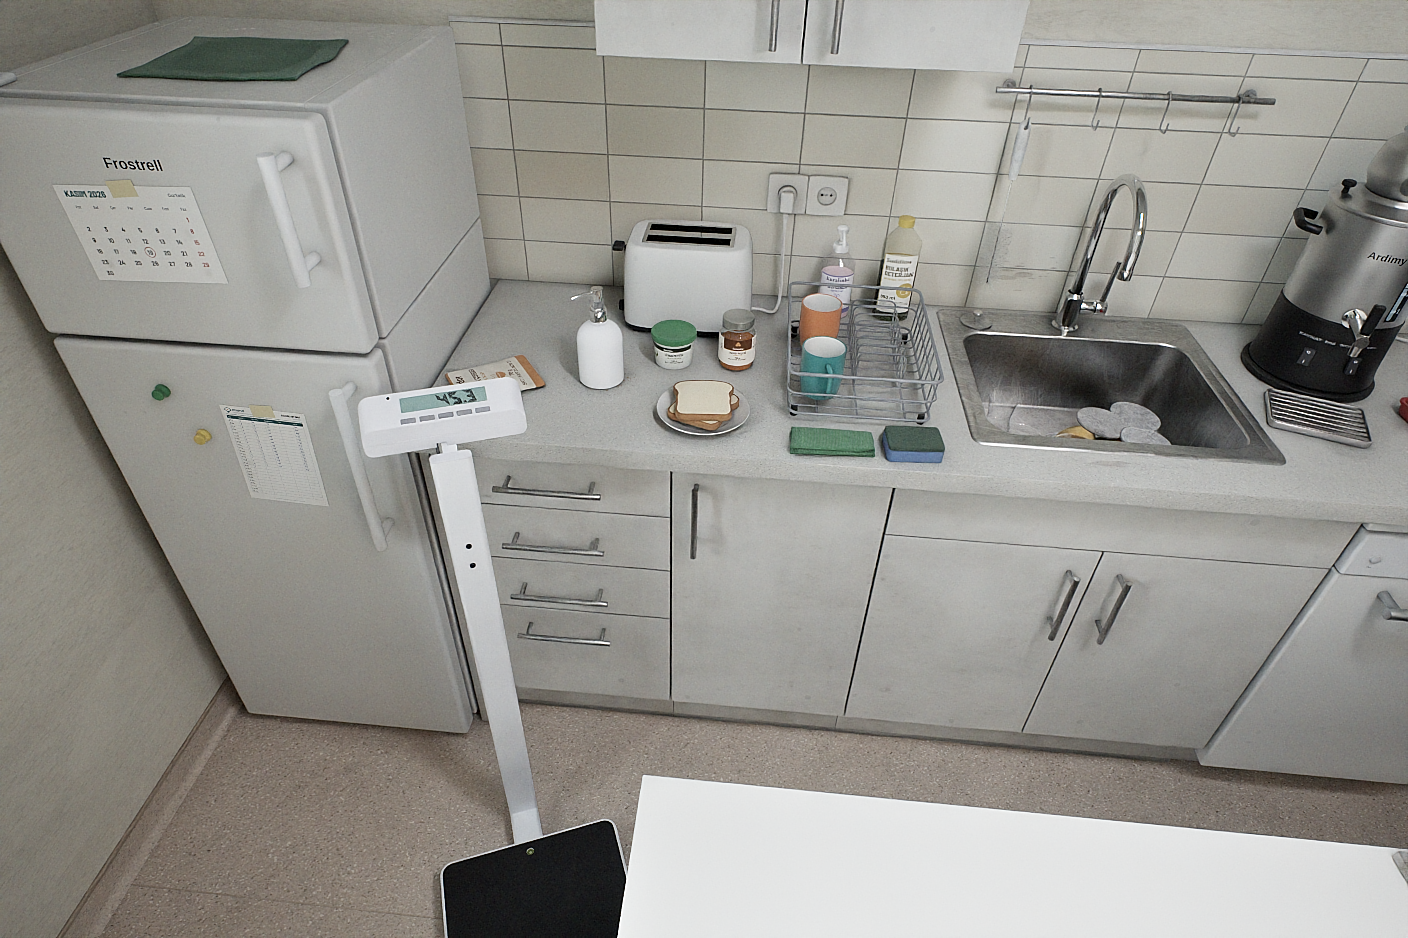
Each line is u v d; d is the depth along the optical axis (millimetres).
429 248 1532
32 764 1489
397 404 1207
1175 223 1711
